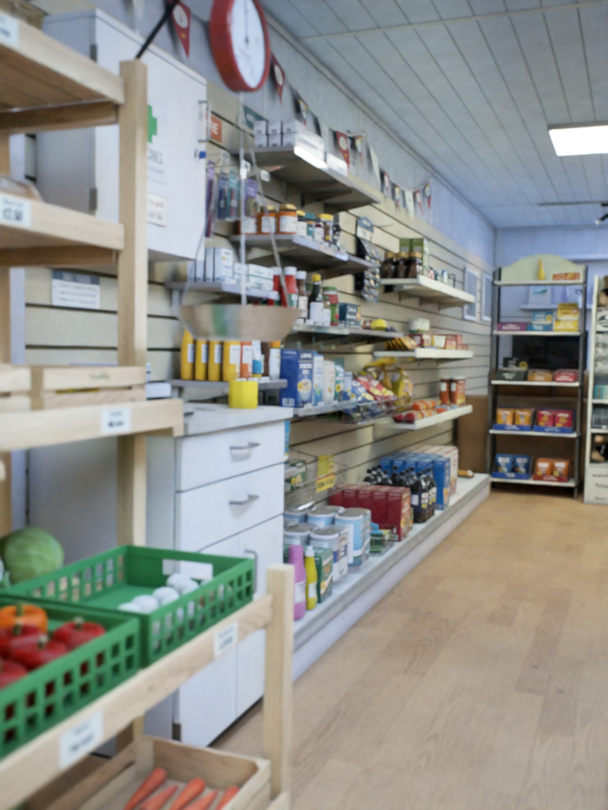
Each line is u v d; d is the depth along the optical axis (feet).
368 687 8.688
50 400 4.454
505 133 16.300
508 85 13.403
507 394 22.560
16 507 6.613
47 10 6.725
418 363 18.776
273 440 7.790
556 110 14.714
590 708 8.265
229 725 7.648
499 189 21.768
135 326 5.674
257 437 7.453
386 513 13.102
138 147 5.618
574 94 13.802
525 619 11.029
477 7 10.424
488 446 21.051
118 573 5.820
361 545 11.229
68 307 7.190
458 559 14.211
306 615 9.333
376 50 11.962
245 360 8.645
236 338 5.204
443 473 15.701
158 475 6.287
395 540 13.050
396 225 16.662
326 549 10.079
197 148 7.932
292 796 6.527
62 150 6.563
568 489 21.965
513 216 25.923
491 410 21.396
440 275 17.017
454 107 14.643
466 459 22.500
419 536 13.866
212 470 6.671
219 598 4.974
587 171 19.484
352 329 11.661
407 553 13.048
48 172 6.621
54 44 4.911
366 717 7.970
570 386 21.888
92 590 5.359
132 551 5.688
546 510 18.899
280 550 8.053
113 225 5.534
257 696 7.677
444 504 15.827
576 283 20.438
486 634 10.407
